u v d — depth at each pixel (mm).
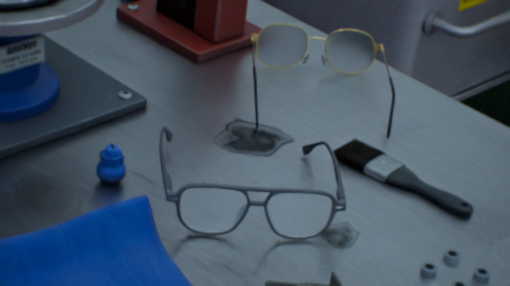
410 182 1109
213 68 1273
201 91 1228
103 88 1191
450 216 1083
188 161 1114
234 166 1115
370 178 1123
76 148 1112
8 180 1056
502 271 1021
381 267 1007
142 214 997
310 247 1020
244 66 1284
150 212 1000
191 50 1277
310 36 1363
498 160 1176
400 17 1708
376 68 1314
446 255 1020
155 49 1295
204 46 1286
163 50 1295
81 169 1083
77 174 1076
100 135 1135
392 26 1720
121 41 1302
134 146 1126
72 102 1161
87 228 969
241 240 1018
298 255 1009
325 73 1291
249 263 992
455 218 1082
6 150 1082
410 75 1755
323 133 1183
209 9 1282
